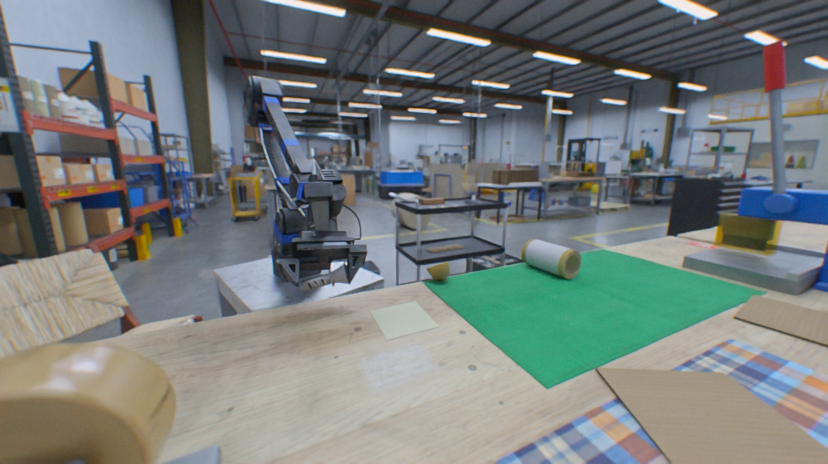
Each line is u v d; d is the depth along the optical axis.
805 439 0.267
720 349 0.403
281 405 0.311
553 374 0.355
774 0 10.930
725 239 0.769
